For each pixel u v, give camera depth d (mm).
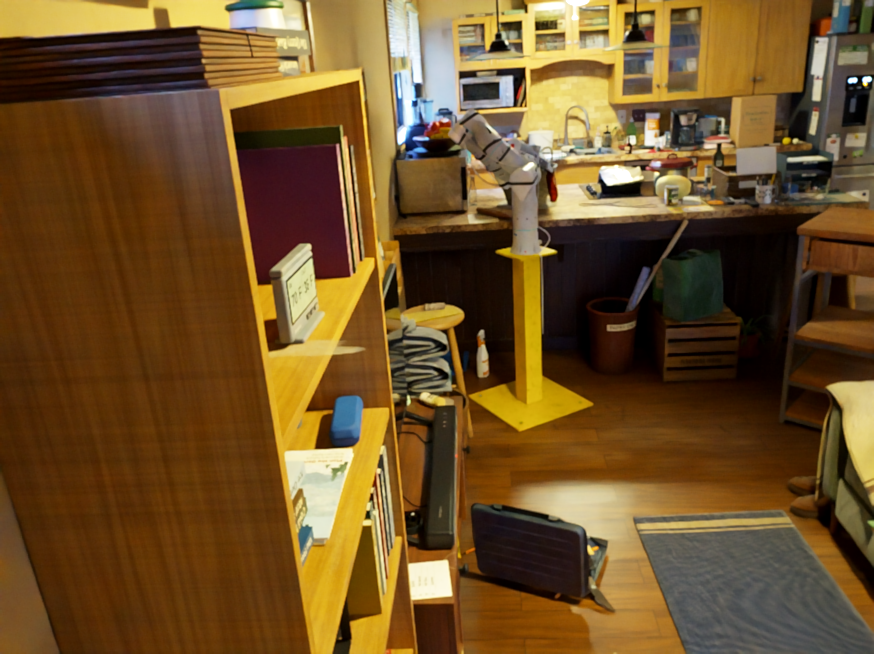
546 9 6023
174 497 760
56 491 765
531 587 2606
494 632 2416
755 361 4273
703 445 3434
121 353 703
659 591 2544
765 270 4386
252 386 709
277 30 1000
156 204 649
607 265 4427
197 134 625
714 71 6131
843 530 2786
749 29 6002
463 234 4109
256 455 736
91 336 698
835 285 4284
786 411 3557
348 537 1162
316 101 1365
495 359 4557
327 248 1326
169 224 655
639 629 2386
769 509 2940
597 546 2776
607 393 4011
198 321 687
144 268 671
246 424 724
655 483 3166
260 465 740
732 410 3734
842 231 3138
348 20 2972
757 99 5966
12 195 653
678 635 2351
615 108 6598
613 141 6690
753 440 3446
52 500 769
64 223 659
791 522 2835
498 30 4174
